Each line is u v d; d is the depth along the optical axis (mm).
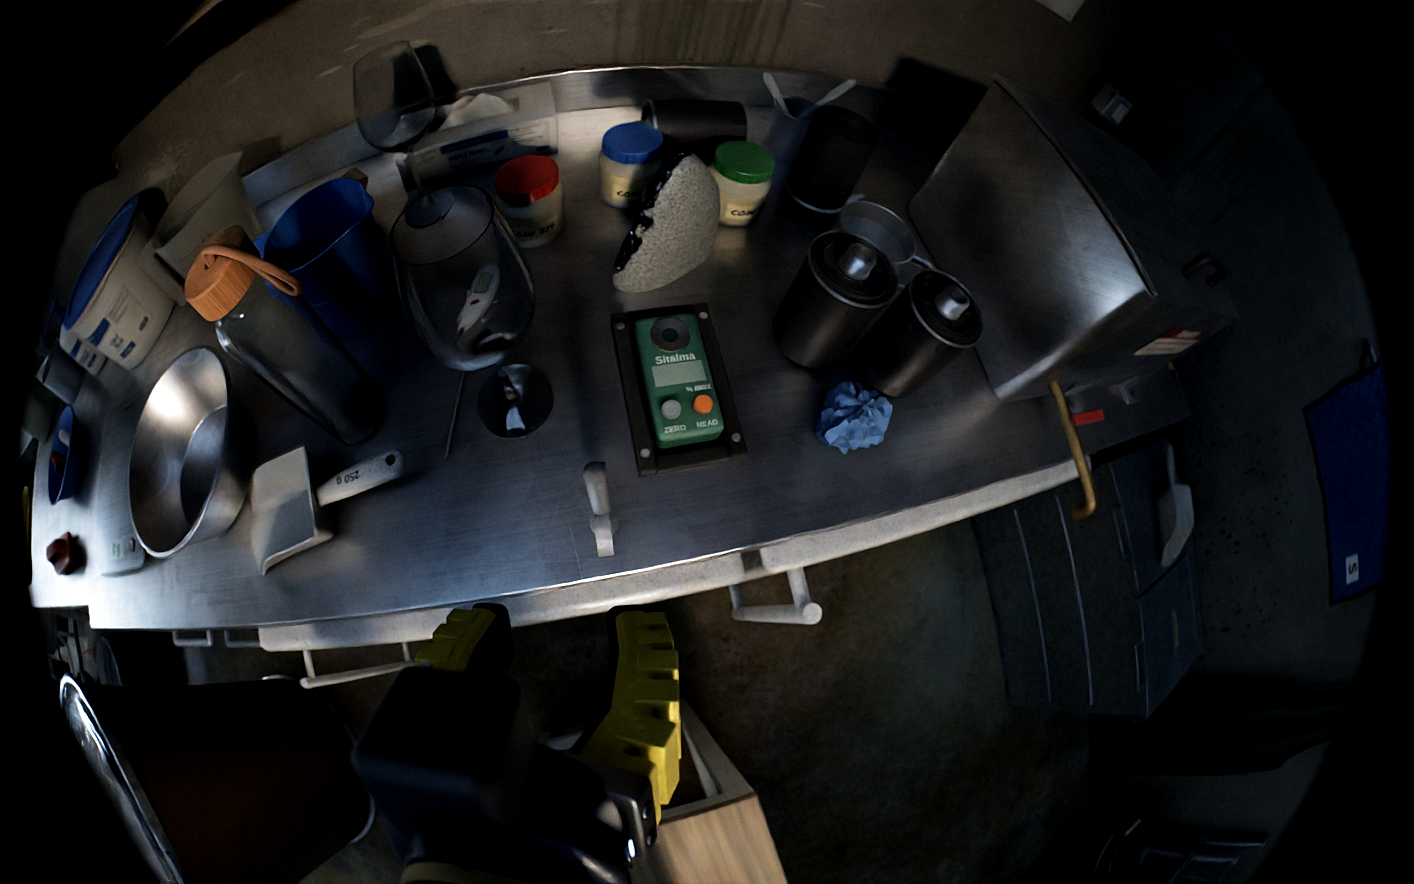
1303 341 420
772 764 1169
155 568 275
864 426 422
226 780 406
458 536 371
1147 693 744
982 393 502
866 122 427
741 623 1269
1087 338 356
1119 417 553
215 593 298
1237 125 354
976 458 475
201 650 888
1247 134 335
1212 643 810
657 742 99
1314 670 327
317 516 312
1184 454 952
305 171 425
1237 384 709
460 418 398
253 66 213
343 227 355
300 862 492
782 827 1114
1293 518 522
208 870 193
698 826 467
